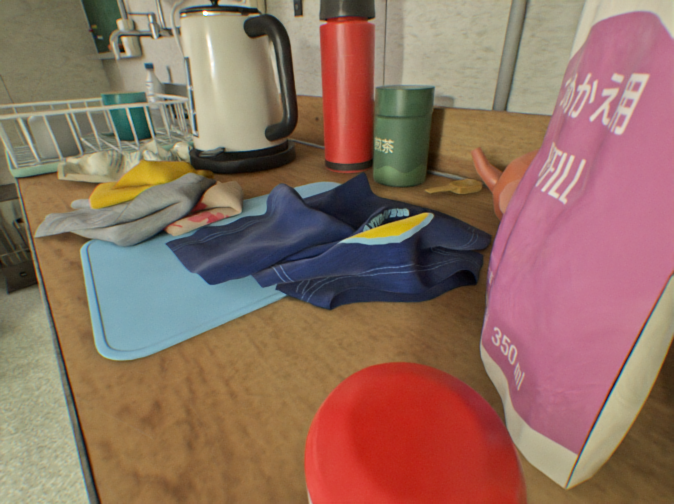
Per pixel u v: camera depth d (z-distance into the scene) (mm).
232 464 149
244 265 262
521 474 90
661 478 140
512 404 148
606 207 104
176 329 222
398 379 110
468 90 490
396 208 331
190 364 199
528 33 414
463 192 428
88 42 1919
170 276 277
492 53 451
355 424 97
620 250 100
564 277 118
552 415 130
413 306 240
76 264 302
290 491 139
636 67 99
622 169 99
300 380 187
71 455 1012
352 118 482
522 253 148
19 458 1007
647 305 98
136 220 348
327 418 102
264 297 250
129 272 284
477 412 100
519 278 147
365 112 486
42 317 1574
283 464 148
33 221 389
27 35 1755
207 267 262
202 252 303
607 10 119
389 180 460
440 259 288
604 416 120
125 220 335
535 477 141
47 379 1260
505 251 163
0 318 1575
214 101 498
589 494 135
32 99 1849
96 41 1867
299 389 182
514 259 154
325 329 222
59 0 1787
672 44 85
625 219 99
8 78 1764
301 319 231
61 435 1067
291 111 488
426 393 105
